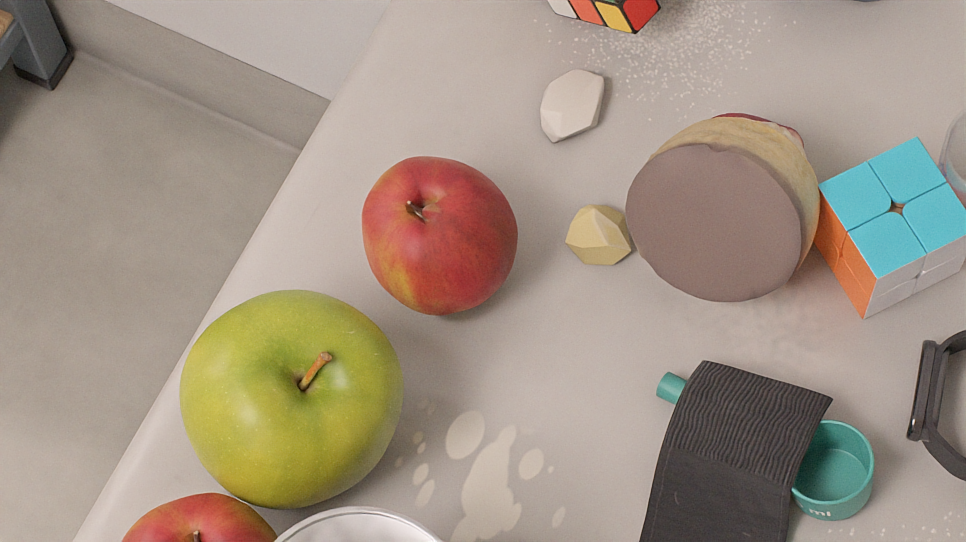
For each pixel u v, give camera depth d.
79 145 2.050
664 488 0.996
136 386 1.965
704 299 1.015
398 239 0.981
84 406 1.960
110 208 2.026
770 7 1.087
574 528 0.997
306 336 0.935
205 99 2.039
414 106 1.073
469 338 1.031
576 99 1.059
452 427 1.015
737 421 0.988
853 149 1.059
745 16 1.086
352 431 0.934
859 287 1.010
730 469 0.984
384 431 0.950
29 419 1.957
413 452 1.012
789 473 0.973
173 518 0.938
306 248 1.049
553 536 0.996
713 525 0.993
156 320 1.987
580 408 1.017
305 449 0.926
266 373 0.928
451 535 0.998
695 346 1.026
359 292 1.040
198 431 0.941
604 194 1.054
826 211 1.003
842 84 1.071
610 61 1.079
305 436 0.925
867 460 0.985
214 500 0.945
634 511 0.999
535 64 1.080
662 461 0.996
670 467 0.995
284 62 1.882
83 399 1.962
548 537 0.996
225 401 0.925
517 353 1.027
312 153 1.069
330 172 1.062
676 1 1.090
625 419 1.015
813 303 1.032
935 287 1.033
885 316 1.029
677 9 1.088
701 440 0.991
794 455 0.976
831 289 1.034
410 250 0.979
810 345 1.025
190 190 2.031
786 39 1.081
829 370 1.020
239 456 0.929
